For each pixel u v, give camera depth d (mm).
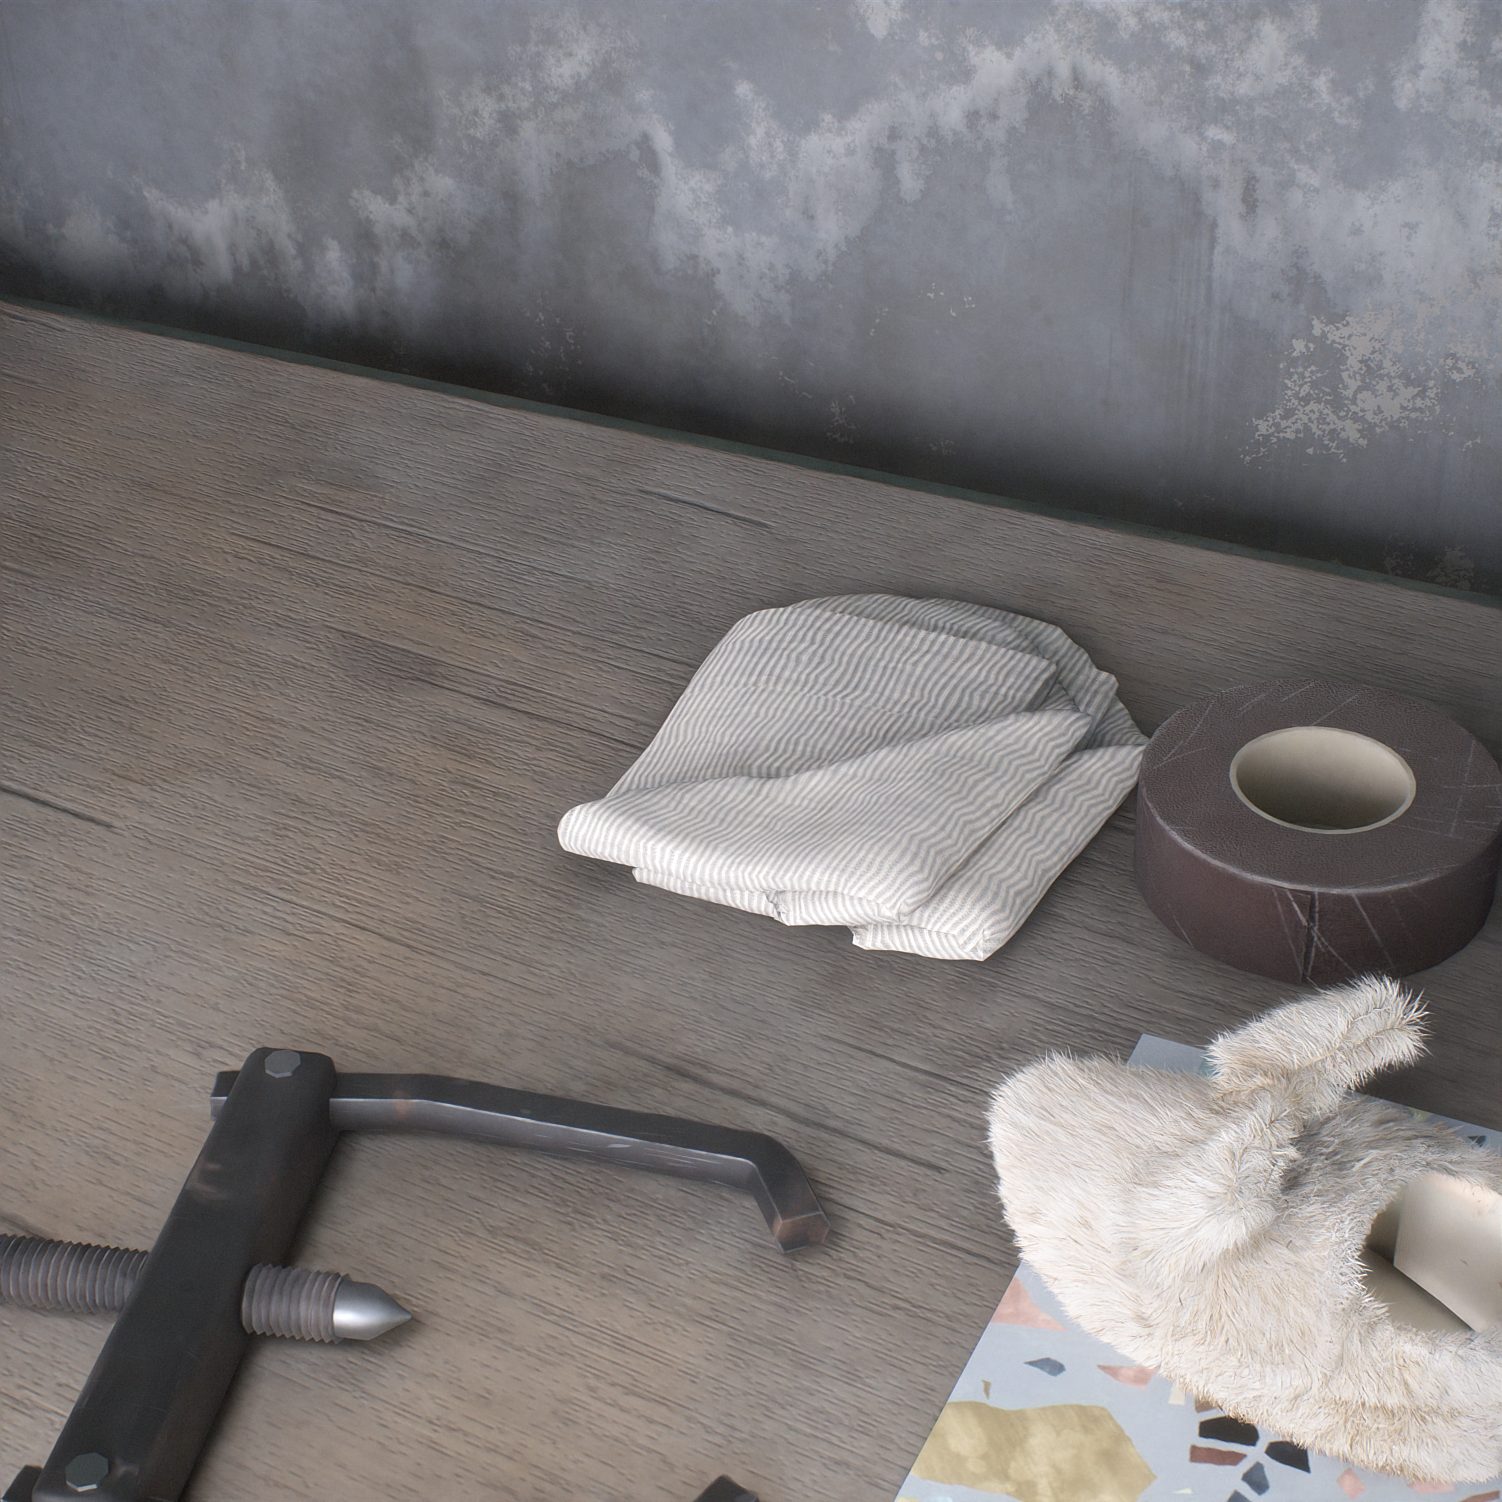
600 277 923
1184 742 648
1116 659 729
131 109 973
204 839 676
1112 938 633
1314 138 784
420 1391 528
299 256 976
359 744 708
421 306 964
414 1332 540
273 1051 578
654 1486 507
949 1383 525
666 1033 611
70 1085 604
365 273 967
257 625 757
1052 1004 615
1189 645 733
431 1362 534
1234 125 793
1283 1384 492
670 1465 511
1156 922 637
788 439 925
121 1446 491
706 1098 593
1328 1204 493
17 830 682
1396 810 645
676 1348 535
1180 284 828
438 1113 573
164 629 757
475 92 904
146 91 966
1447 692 711
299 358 933
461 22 891
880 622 721
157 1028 618
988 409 883
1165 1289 500
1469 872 611
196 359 891
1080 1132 539
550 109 894
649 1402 524
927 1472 507
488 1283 551
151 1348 510
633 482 815
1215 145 799
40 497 820
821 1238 547
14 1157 585
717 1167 557
